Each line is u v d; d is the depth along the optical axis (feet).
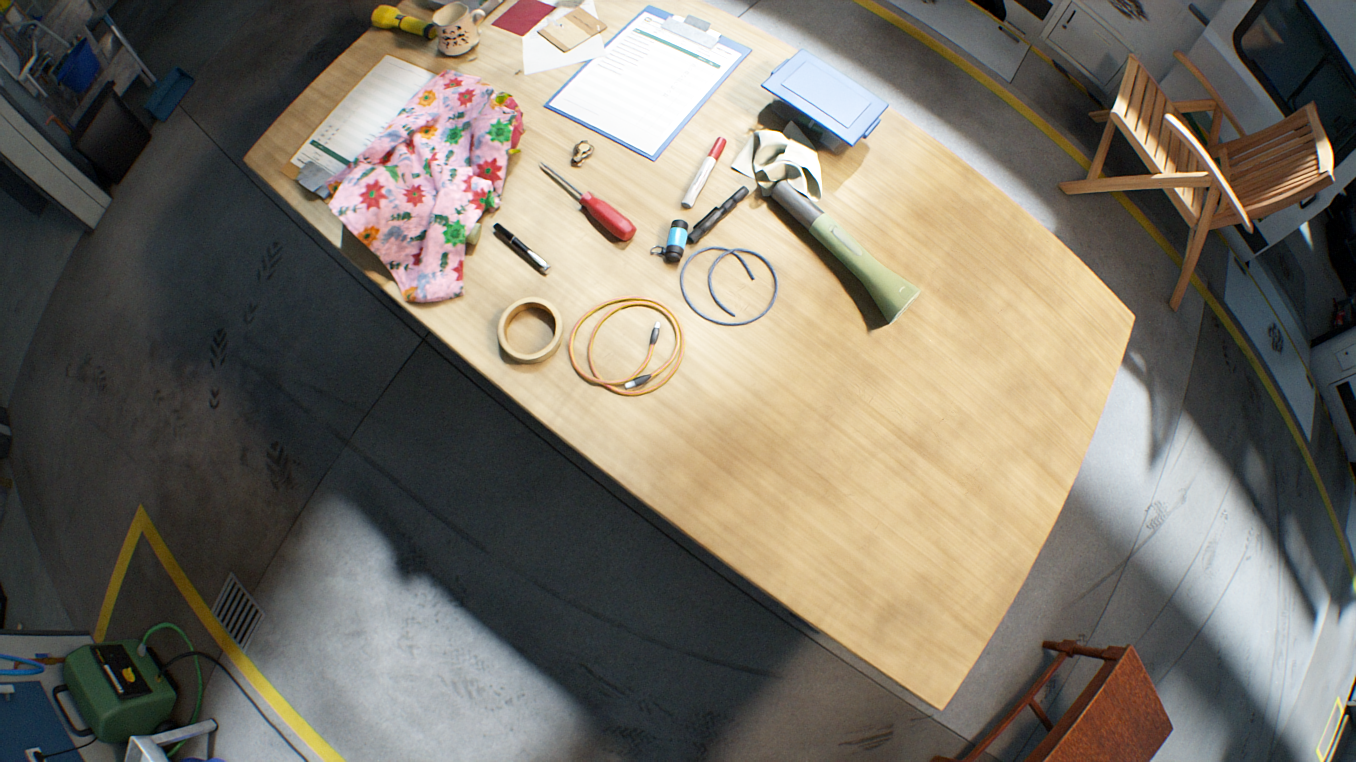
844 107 3.065
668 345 3.027
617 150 3.245
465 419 5.576
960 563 2.844
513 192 3.180
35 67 3.555
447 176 2.961
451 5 3.150
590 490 5.482
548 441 5.563
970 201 3.261
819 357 3.035
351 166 3.183
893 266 3.150
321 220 3.137
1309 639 5.069
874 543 2.859
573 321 3.039
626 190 3.194
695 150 3.257
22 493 5.055
